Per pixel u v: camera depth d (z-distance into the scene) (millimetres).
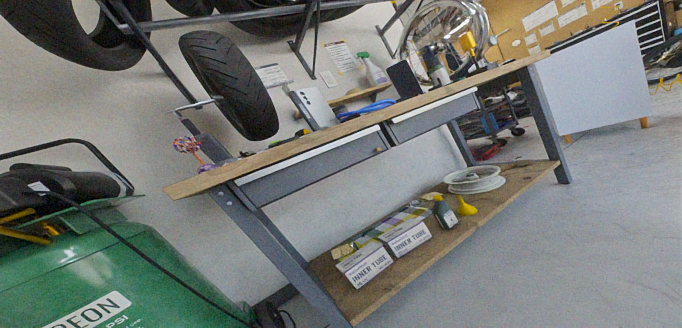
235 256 982
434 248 773
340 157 558
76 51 494
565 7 3199
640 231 696
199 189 409
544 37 3557
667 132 1215
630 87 1291
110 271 484
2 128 700
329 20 1065
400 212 1198
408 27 1051
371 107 548
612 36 1219
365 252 765
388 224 1110
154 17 852
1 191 378
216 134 944
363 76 1235
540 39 3607
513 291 668
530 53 3810
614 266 622
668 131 1221
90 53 515
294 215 1088
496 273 756
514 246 843
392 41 1312
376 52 1267
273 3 926
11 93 707
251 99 551
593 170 1137
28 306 406
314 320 879
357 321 615
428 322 679
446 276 831
